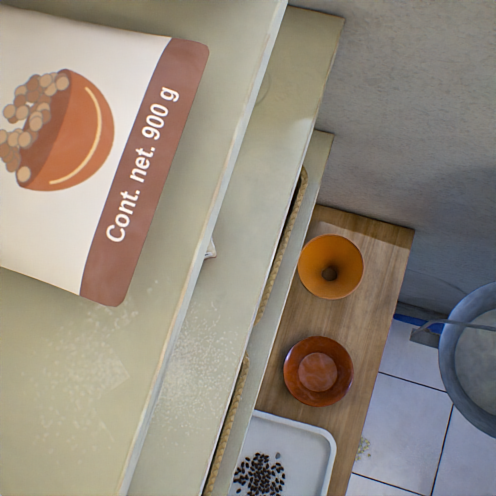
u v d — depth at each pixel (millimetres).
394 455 2101
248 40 372
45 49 327
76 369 339
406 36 728
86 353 340
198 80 340
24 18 337
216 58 371
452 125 896
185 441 638
